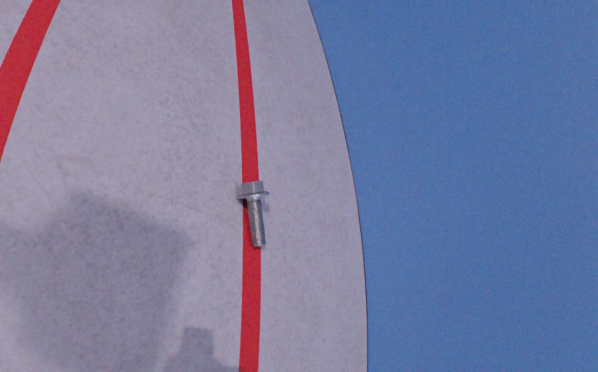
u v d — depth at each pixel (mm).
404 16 386
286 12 495
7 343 135
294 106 380
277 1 495
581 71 152
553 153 172
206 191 254
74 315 162
